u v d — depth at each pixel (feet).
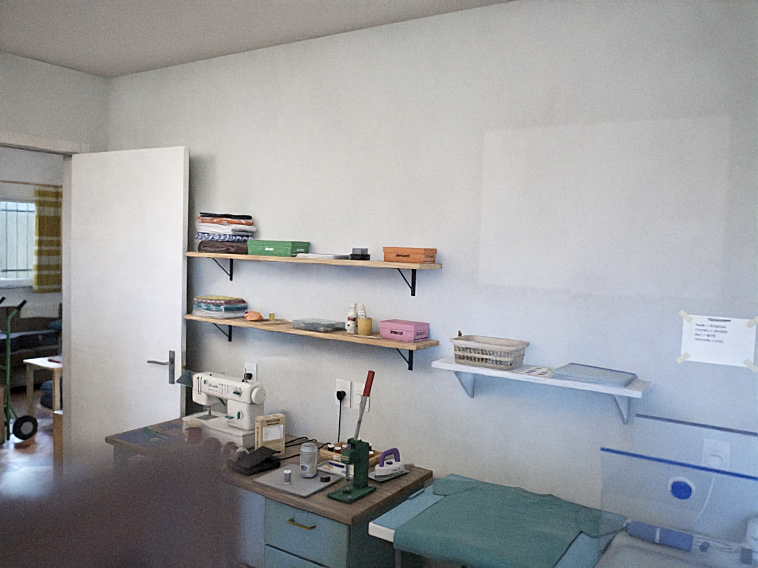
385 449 9.072
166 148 10.492
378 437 9.131
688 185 6.803
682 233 6.853
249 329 10.459
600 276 7.349
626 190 7.156
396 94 8.765
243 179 10.416
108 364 11.463
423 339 8.410
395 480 8.061
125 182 11.040
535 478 7.863
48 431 17.425
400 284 8.839
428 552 6.391
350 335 8.708
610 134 7.229
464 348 8.052
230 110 10.527
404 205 8.758
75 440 12.057
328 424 9.623
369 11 8.329
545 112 7.633
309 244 9.558
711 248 6.703
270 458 8.390
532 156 7.742
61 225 24.828
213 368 10.966
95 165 11.438
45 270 23.833
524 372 7.347
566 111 7.494
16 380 21.026
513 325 7.954
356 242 9.222
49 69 11.340
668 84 6.873
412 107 8.635
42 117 11.297
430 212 8.541
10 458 15.216
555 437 7.706
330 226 9.470
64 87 11.597
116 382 11.369
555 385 7.685
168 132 11.400
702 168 6.722
